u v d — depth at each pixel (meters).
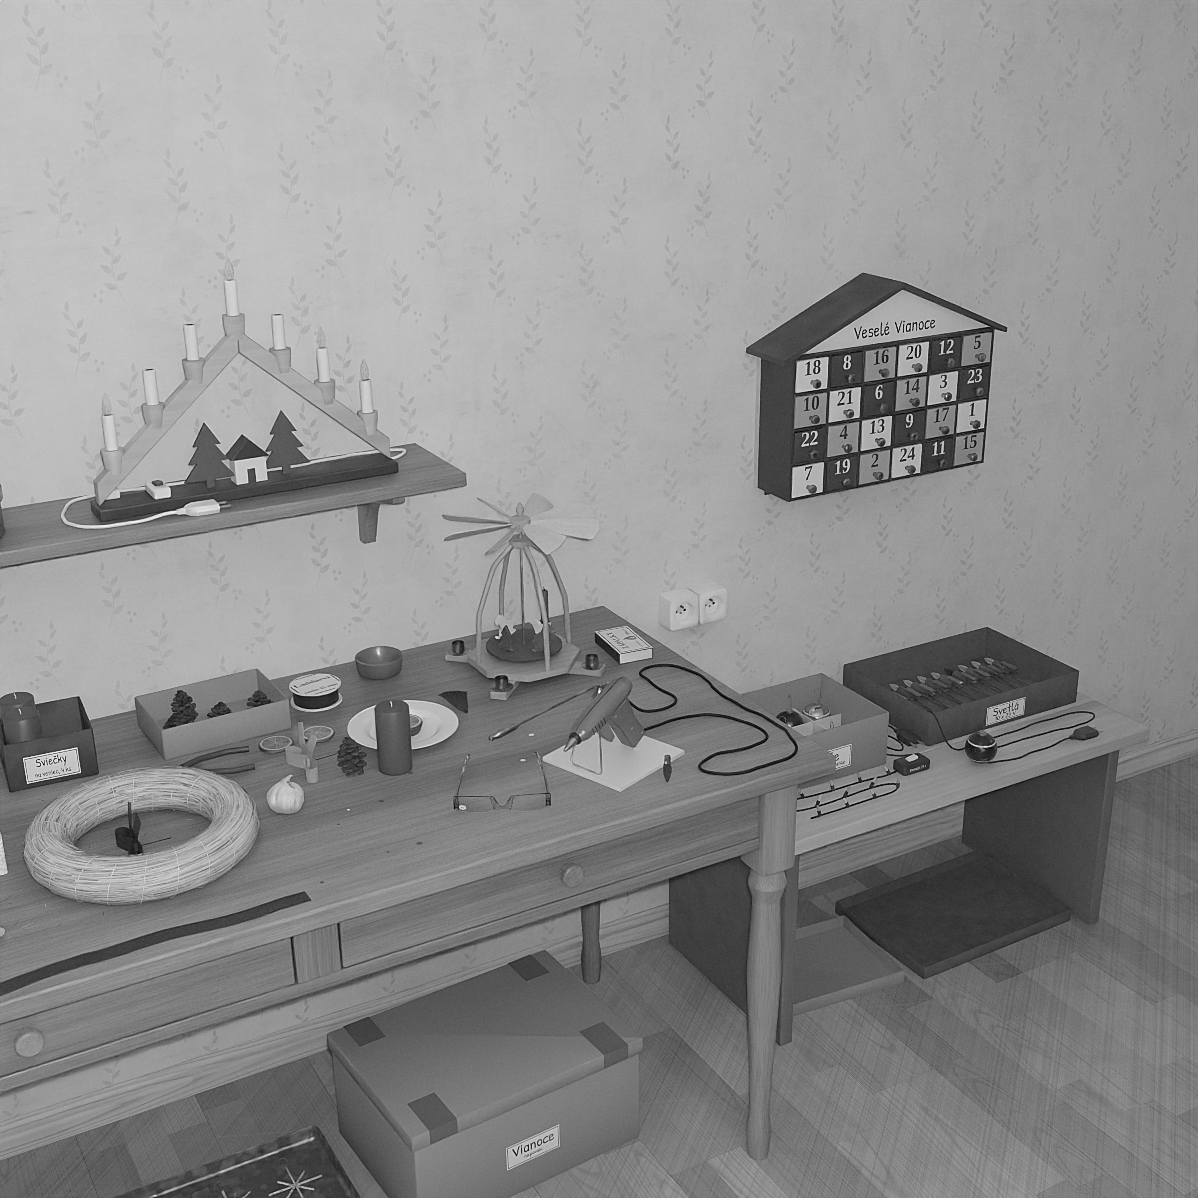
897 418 2.972
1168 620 3.751
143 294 2.322
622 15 2.558
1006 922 3.267
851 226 2.921
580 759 2.320
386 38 2.380
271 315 2.311
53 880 1.972
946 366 2.992
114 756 2.360
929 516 3.255
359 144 2.411
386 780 2.281
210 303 2.376
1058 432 3.364
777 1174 2.597
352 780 2.282
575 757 2.326
